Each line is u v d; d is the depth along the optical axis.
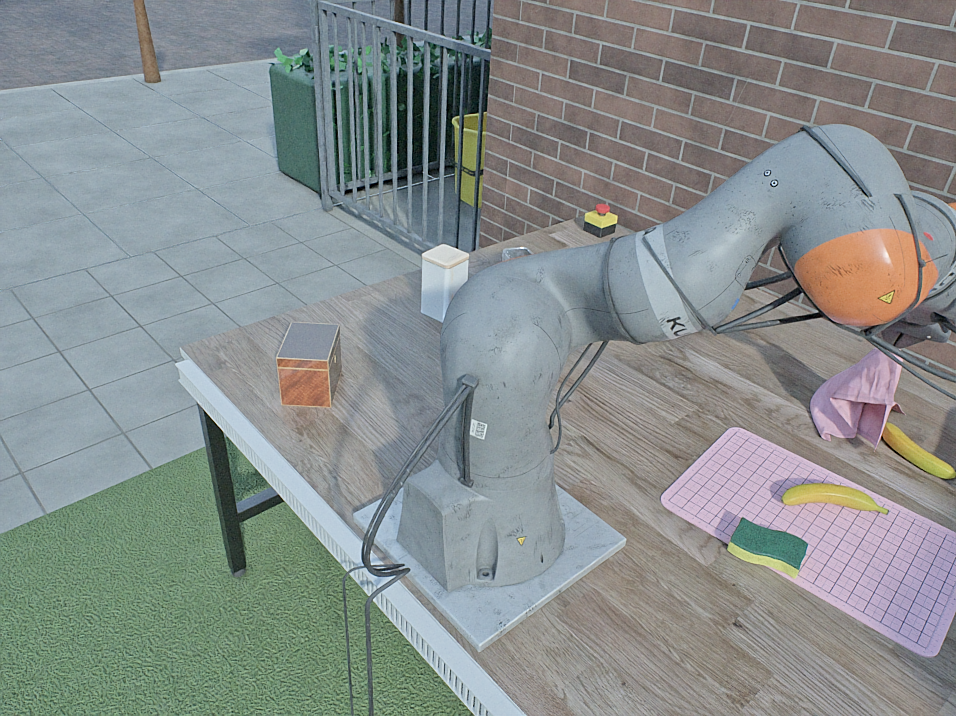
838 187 0.768
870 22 1.613
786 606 1.122
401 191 4.263
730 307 0.861
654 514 1.265
